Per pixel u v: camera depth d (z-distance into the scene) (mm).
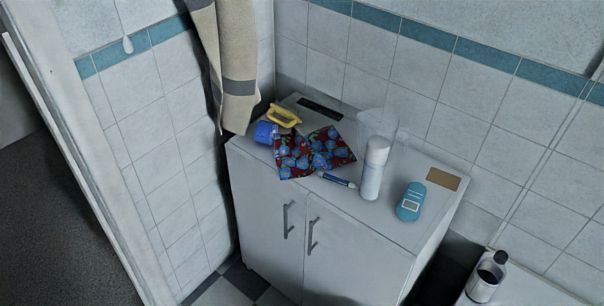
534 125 1005
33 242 1941
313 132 1315
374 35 1157
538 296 1206
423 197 1130
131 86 1045
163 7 1029
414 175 1211
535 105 977
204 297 1757
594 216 1035
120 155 1118
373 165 1044
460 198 1253
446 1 989
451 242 1420
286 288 1634
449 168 1234
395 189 1171
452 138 1180
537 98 965
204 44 1017
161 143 1221
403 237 1055
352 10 1159
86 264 1862
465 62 1030
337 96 1384
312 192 1164
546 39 896
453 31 1018
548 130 990
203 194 1509
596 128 919
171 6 1046
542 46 908
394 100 1239
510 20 921
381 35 1143
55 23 823
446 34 1021
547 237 1159
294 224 1295
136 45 1003
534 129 1011
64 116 936
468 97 1077
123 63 997
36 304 1724
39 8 787
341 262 1236
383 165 1049
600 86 868
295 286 1564
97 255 1896
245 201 1433
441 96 1127
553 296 1207
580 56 872
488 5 933
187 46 1132
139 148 1161
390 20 1099
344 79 1321
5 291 1764
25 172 2260
